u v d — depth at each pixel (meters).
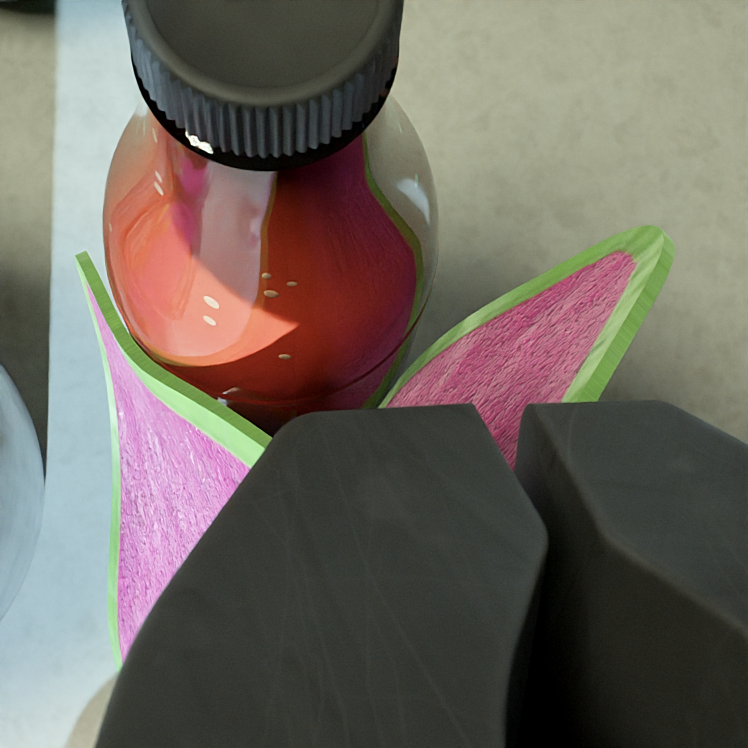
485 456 0.138
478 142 0.365
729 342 0.359
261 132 0.155
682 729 0.124
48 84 0.363
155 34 0.151
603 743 0.134
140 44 0.152
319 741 0.103
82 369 0.352
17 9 0.366
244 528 0.126
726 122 0.368
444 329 0.357
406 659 0.110
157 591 0.290
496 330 0.235
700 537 0.126
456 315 0.358
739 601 0.118
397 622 0.114
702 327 0.360
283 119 0.154
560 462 0.139
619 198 0.364
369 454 0.138
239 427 0.212
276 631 0.113
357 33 0.152
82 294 0.355
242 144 0.160
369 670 0.109
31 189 0.358
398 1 0.153
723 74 0.370
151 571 0.291
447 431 0.142
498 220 0.362
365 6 0.152
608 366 0.190
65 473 0.348
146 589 0.296
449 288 0.359
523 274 0.360
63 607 0.343
